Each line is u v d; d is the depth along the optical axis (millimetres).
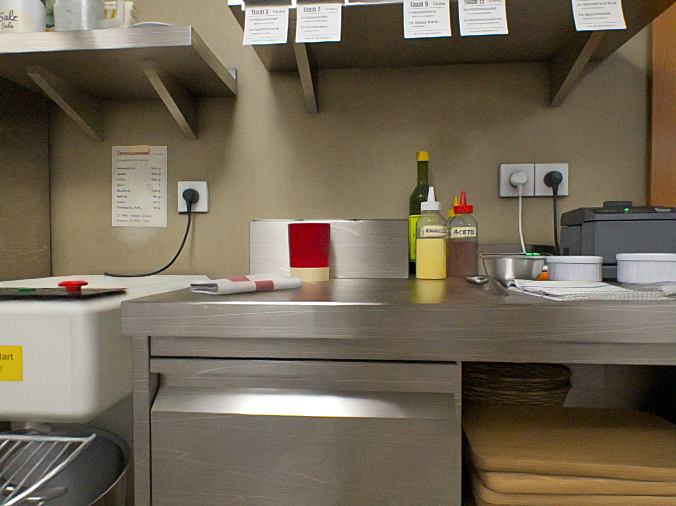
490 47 967
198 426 511
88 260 1149
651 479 518
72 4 1136
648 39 1022
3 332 598
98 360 614
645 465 522
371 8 809
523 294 554
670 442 584
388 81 1074
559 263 693
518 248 1038
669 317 446
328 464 499
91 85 1029
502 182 1047
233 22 1102
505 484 524
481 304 462
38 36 852
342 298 515
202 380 533
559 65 987
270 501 506
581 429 626
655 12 825
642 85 1026
